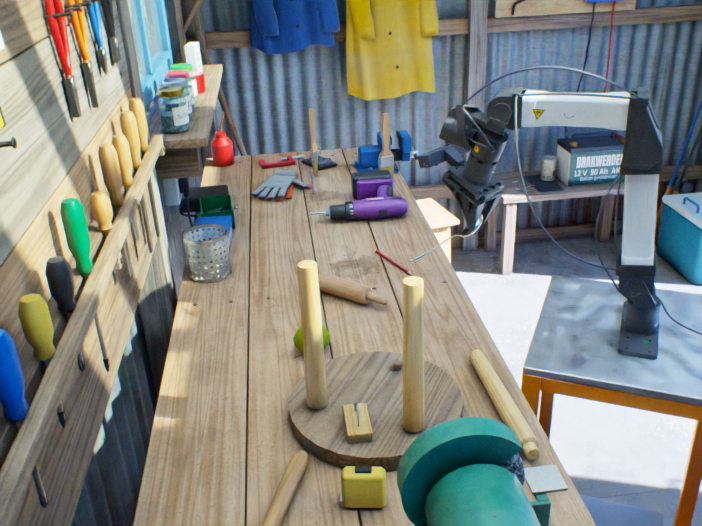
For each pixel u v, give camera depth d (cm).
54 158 92.5
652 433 249.8
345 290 160.4
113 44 129.2
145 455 165.3
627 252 134.4
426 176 375.0
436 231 320.3
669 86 369.2
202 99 200.0
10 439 64.4
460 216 384.8
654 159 123.8
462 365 138.0
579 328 144.7
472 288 348.7
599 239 390.7
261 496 109.1
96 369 103.3
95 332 104.5
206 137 167.0
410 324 107.1
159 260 166.8
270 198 219.9
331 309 159.3
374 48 330.8
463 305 158.6
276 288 169.1
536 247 387.2
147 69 196.2
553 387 133.3
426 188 371.0
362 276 173.0
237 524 104.3
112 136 117.4
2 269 72.4
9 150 77.2
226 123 350.4
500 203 385.8
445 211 327.2
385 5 320.5
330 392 126.9
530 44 351.8
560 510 104.4
